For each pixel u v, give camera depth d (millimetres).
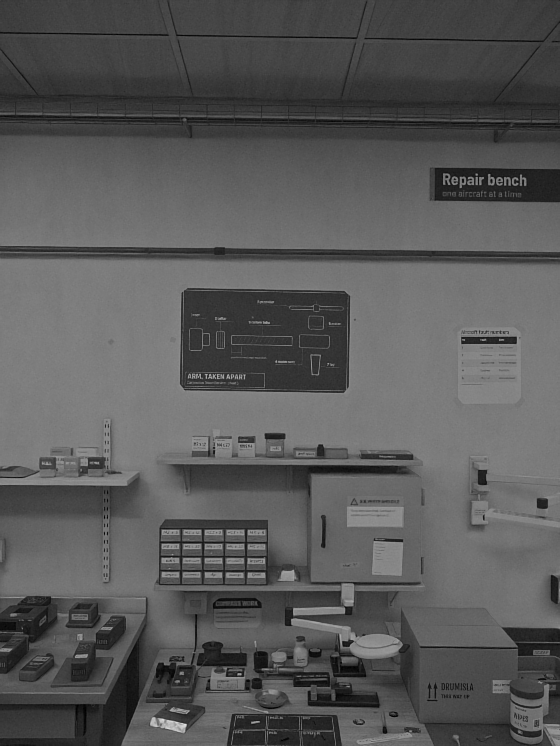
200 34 2224
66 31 2211
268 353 2743
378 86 2611
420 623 2340
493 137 2761
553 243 2764
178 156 2741
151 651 2732
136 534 2733
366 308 2751
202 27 2179
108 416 2733
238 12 2088
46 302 2730
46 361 2730
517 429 2759
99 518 2731
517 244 2761
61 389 2730
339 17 2113
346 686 2293
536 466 2760
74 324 2732
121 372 2734
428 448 2753
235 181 2744
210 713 2203
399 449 2751
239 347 2741
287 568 2562
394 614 2748
